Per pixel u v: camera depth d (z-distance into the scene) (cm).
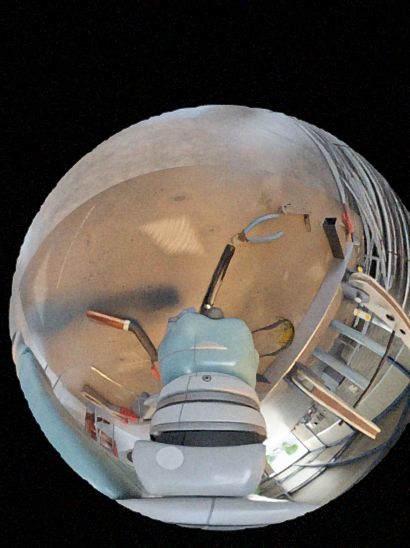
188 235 22.8
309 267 41.3
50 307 13.2
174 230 21.3
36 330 10.7
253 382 7.6
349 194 128.9
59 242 10.2
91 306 19.1
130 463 24.0
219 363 6.8
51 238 8.0
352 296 41.9
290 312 45.2
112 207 14.0
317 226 36.0
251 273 32.1
